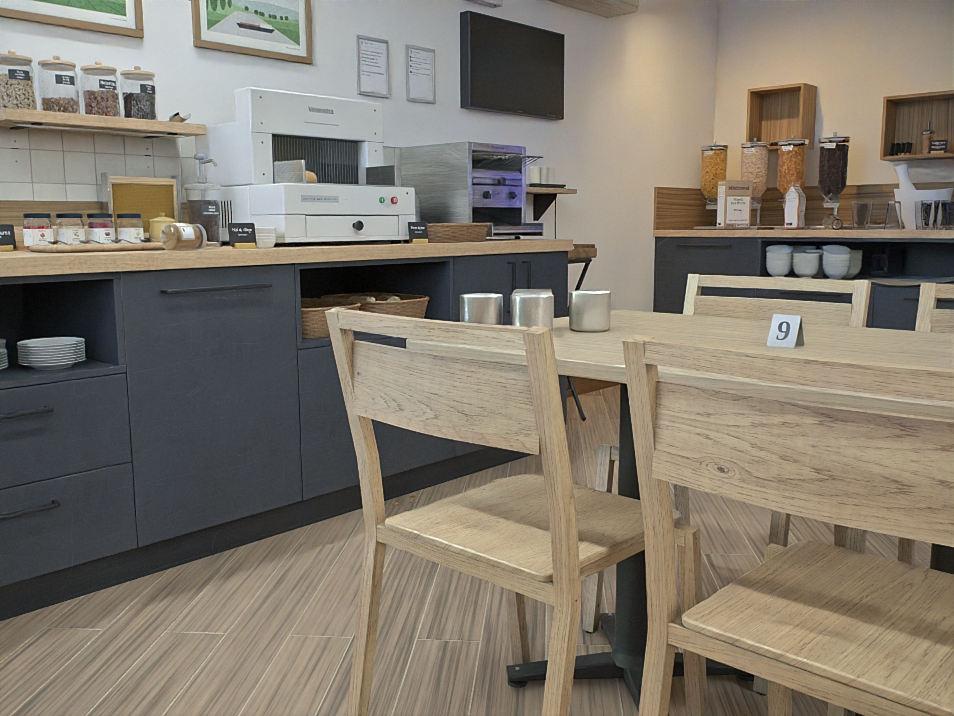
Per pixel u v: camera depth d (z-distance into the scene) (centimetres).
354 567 252.2
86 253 229.0
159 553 249.7
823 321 211.4
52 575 227.8
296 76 342.7
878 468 90.1
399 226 307.0
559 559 126.2
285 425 271.5
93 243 258.1
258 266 258.9
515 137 441.7
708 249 523.8
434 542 145.1
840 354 147.2
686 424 106.2
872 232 458.1
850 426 91.4
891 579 126.8
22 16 266.0
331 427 285.0
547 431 120.4
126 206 289.6
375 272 345.9
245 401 260.0
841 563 132.9
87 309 239.4
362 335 290.9
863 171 528.9
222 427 255.1
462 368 128.5
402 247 297.4
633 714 175.8
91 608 226.3
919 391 84.4
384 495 312.1
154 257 232.5
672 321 197.5
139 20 292.7
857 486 91.6
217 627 215.1
